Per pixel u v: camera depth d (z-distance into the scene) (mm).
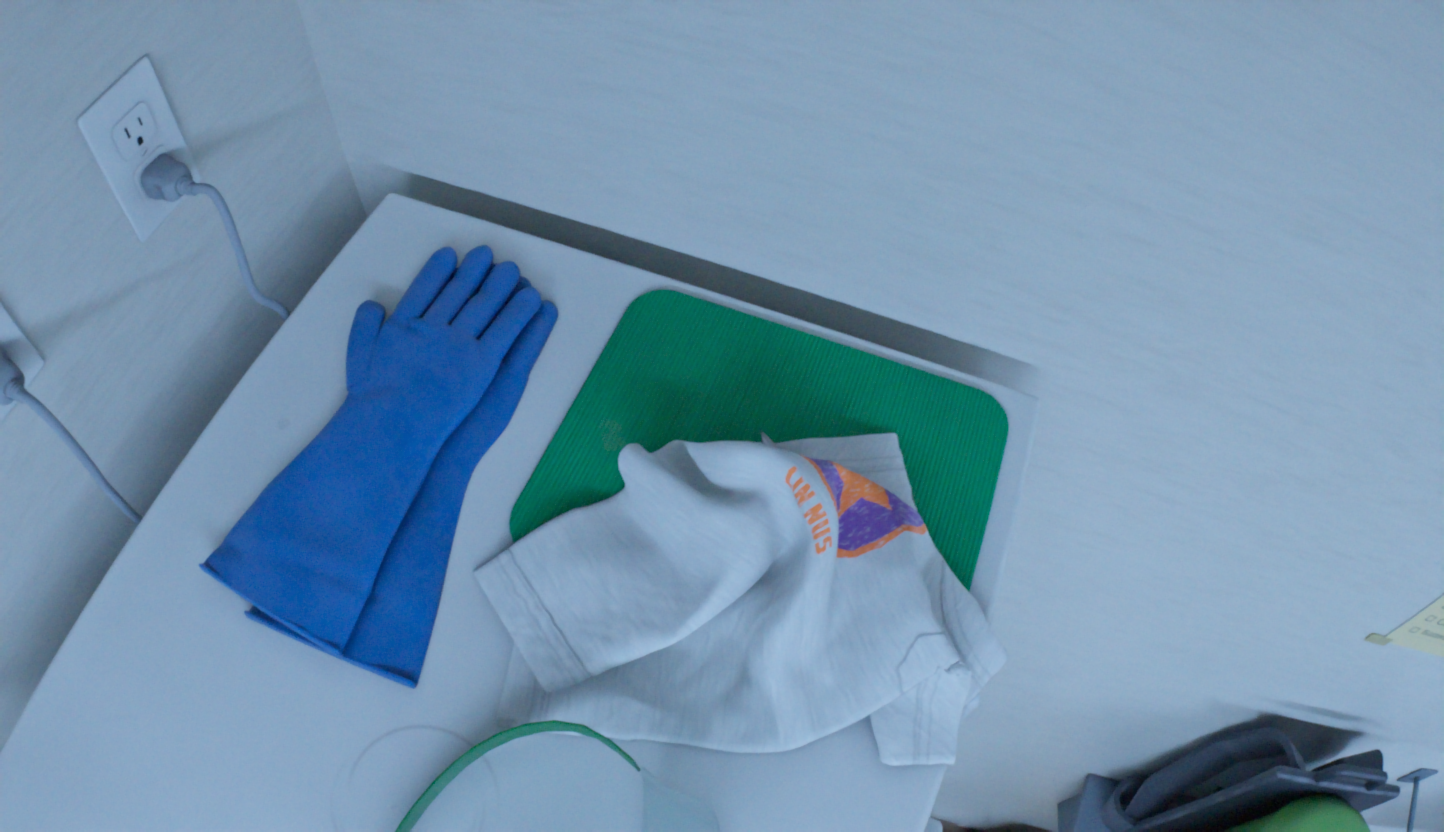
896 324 622
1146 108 409
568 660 443
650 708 435
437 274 620
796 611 426
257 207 671
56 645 548
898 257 575
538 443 545
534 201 696
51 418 431
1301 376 472
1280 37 337
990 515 497
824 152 538
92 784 398
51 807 384
